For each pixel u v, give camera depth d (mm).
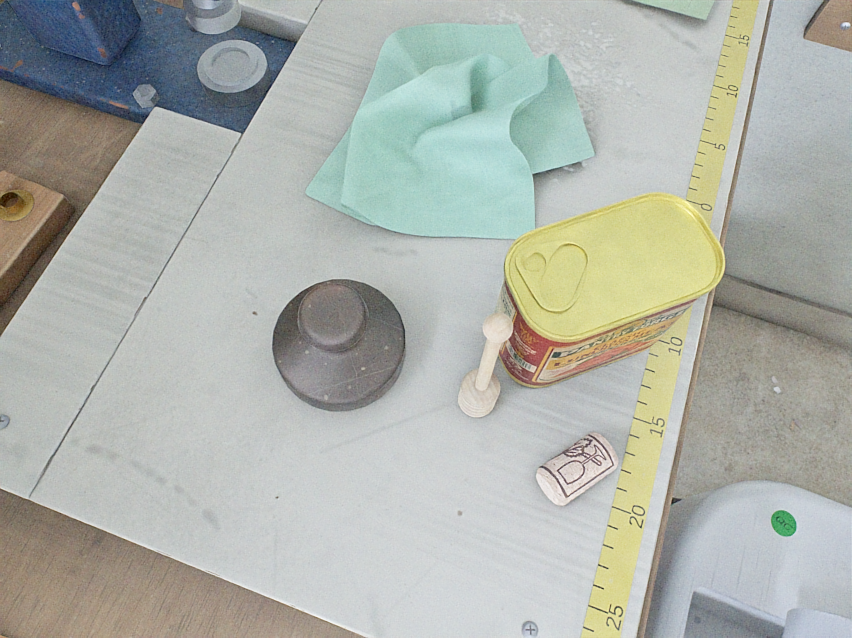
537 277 304
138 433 354
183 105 464
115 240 400
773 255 1115
